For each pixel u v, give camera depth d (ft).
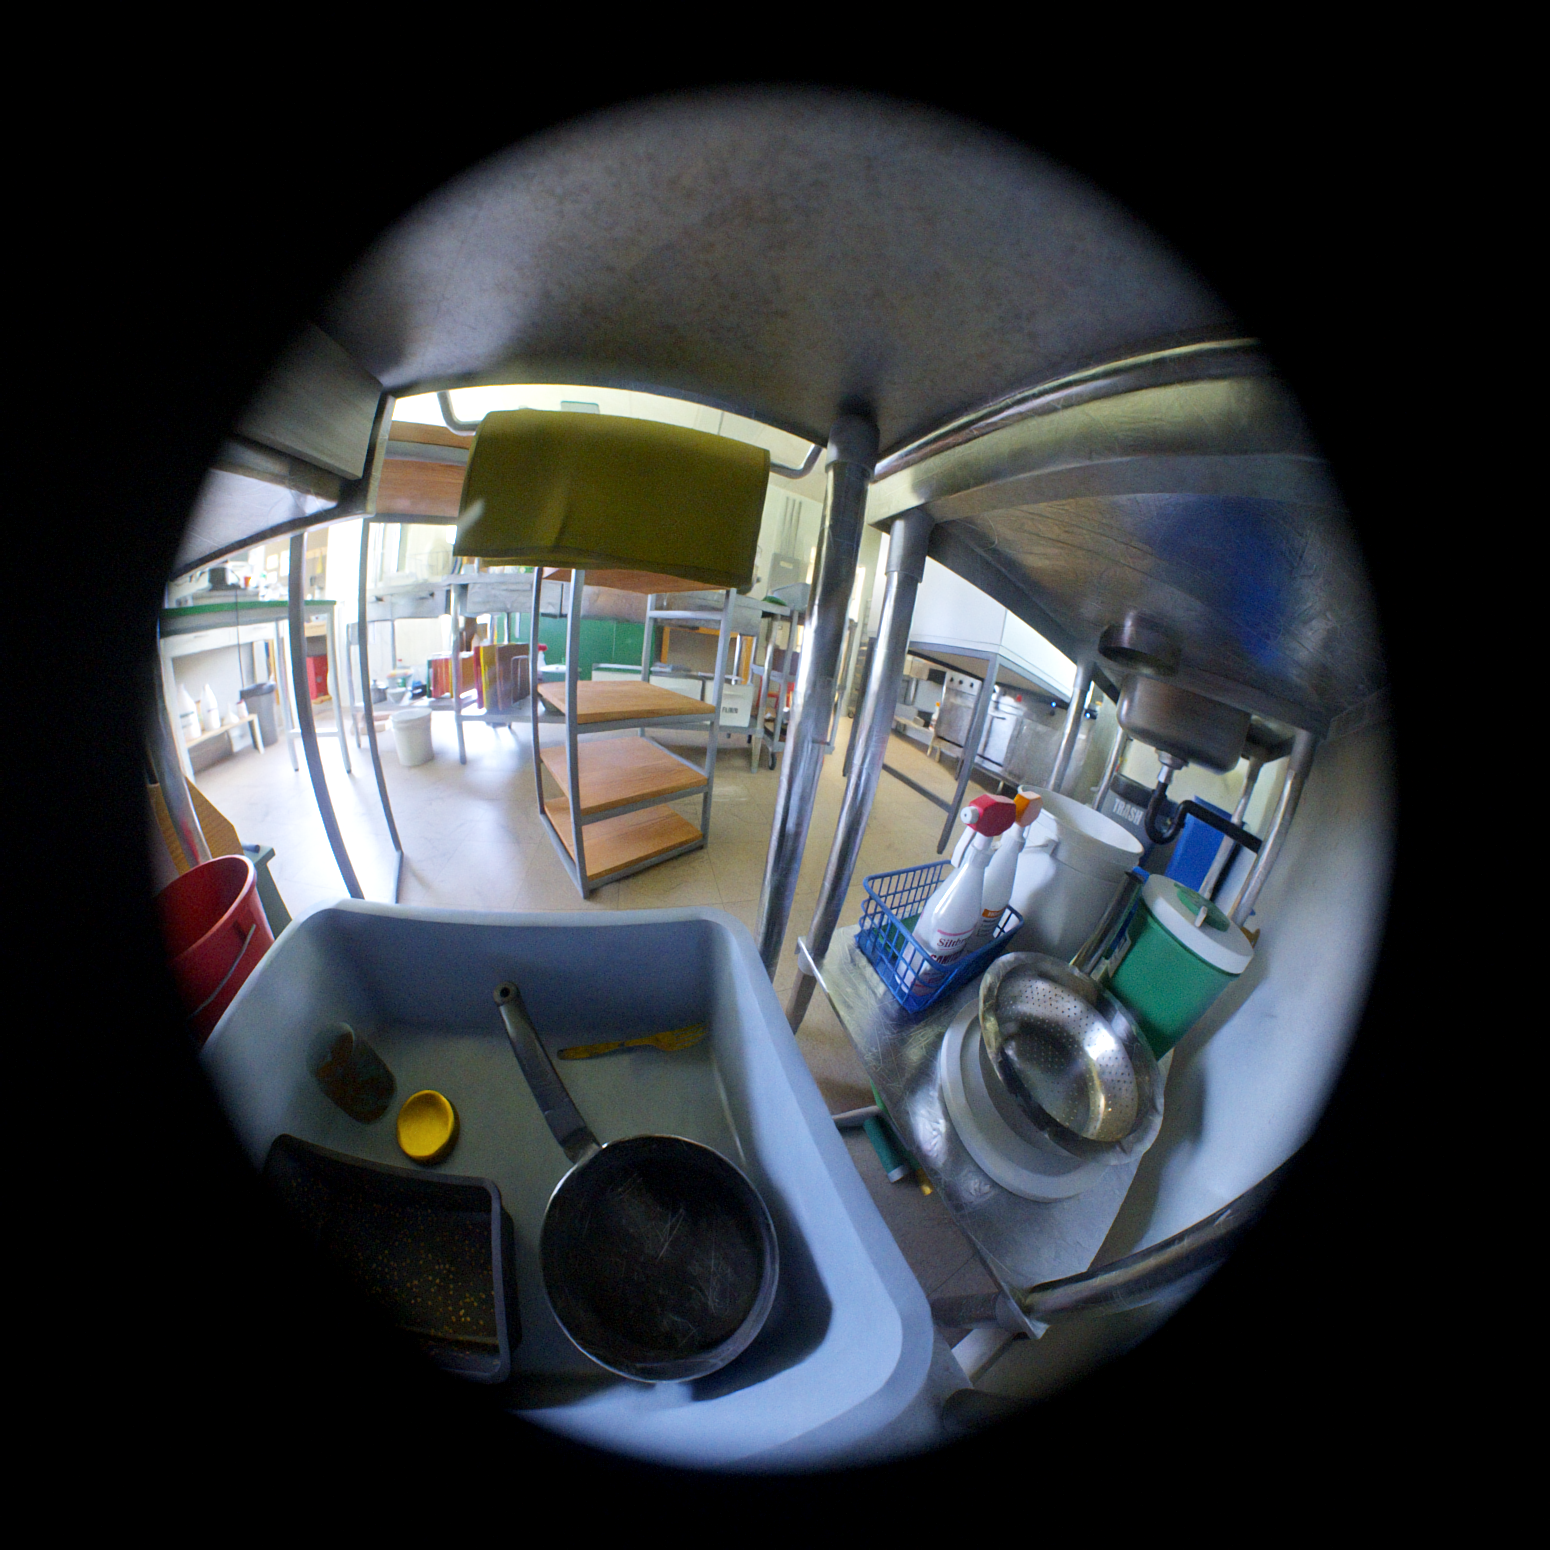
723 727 5.775
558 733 6.442
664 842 3.346
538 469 0.644
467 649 13.552
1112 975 1.143
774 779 6.220
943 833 4.493
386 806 1.952
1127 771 3.652
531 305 0.252
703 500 0.862
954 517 0.900
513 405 4.880
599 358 0.472
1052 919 1.458
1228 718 1.052
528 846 3.017
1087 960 1.157
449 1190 0.268
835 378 0.550
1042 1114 0.564
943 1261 0.637
